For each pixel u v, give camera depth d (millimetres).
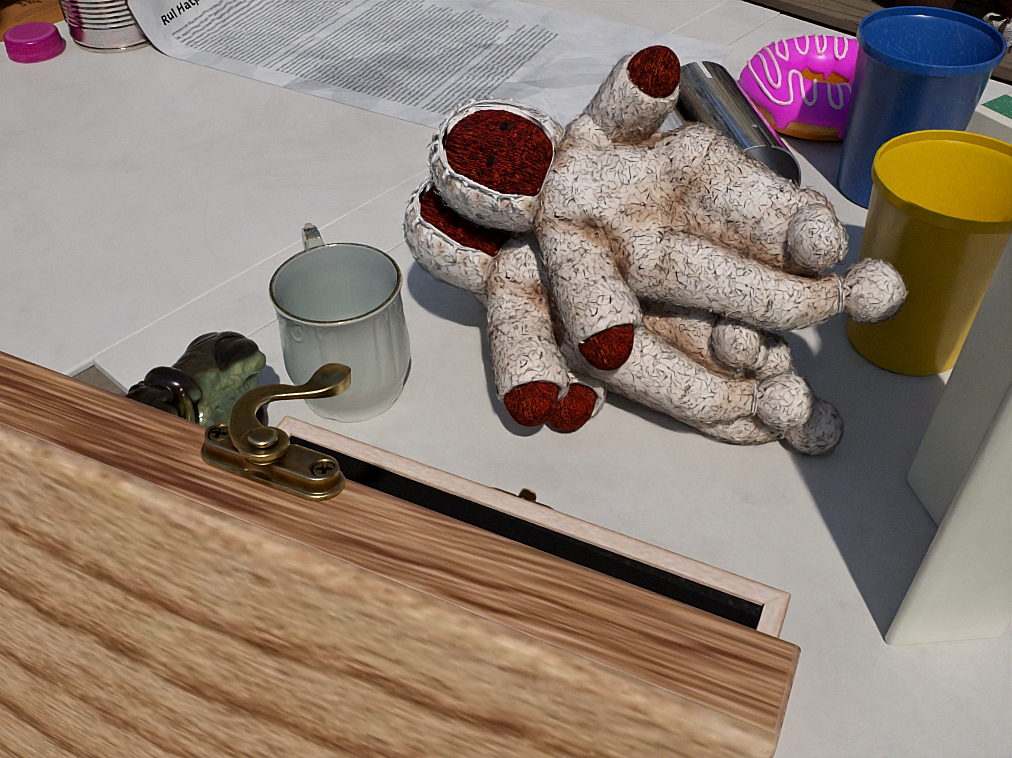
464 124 387
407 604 157
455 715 165
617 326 382
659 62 370
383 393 430
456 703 163
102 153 613
